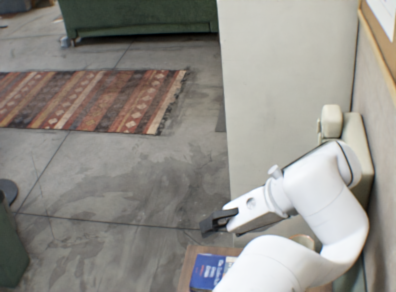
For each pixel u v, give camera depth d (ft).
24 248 8.339
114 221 8.779
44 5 22.655
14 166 10.675
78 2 15.263
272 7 2.868
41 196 9.623
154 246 8.136
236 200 2.383
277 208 2.256
